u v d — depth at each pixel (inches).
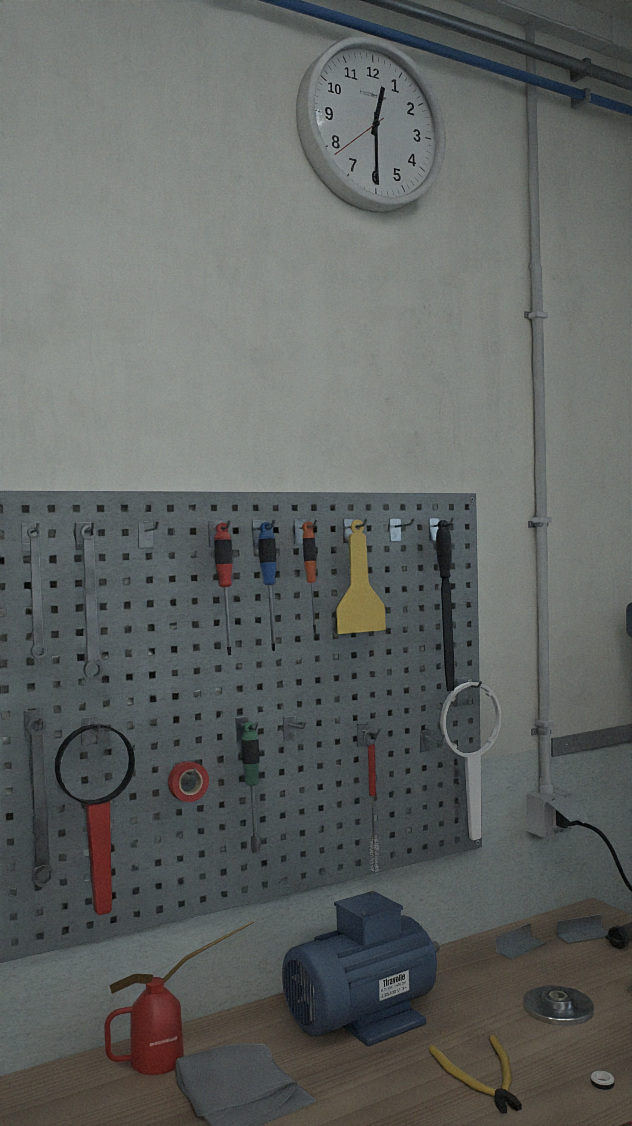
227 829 59.35
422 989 58.36
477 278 70.34
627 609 76.56
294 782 61.83
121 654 55.67
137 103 56.52
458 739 68.91
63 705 53.92
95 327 55.37
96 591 54.86
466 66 69.65
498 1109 48.74
